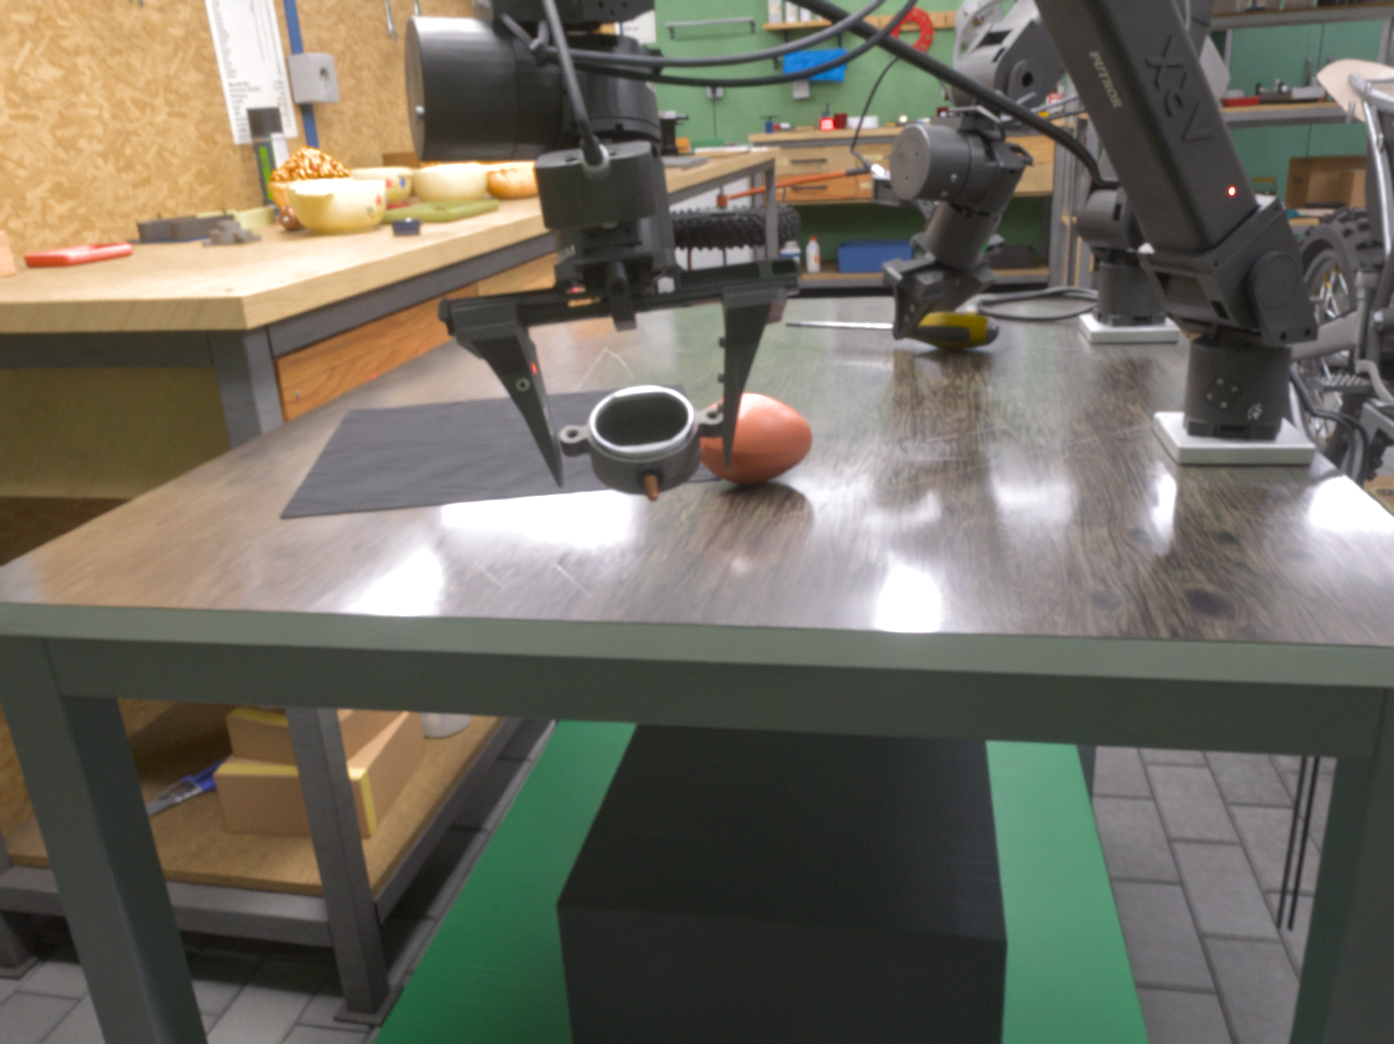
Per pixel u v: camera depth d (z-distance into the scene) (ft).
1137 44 1.978
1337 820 1.817
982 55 3.130
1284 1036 4.138
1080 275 13.217
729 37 20.746
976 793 2.922
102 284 3.865
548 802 4.481
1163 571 1.859
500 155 1.691
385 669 1.942
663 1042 2.689
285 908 4.408
